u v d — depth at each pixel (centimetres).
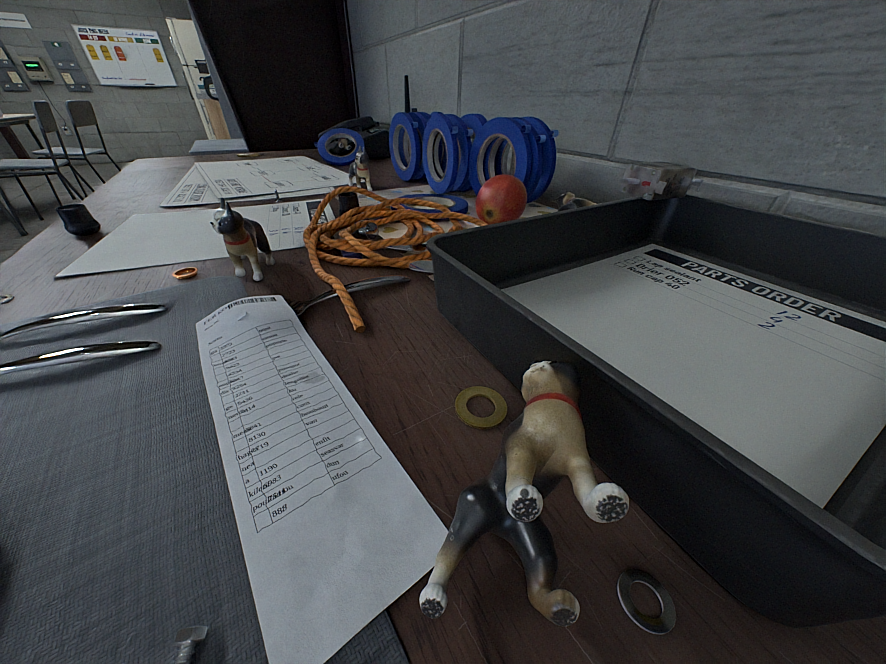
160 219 45.7
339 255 36.1
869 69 25.6
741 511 9.8
